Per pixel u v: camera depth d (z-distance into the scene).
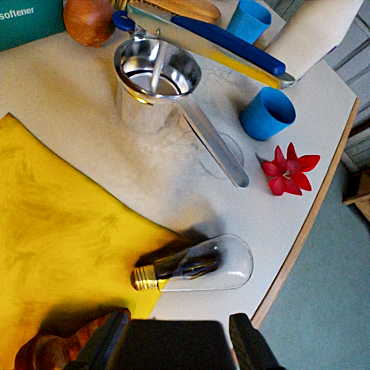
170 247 0.260
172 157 0.300
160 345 0.054
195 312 0.246
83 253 0.226
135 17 0.212
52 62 0.283
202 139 0.230
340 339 1.351
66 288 0.209
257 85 0.418
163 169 0.290
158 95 0.222
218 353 0.050
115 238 0.242
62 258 0.217
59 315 0.199
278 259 0.308
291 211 0.344
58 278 0.210
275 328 1.218
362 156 1.799
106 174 0.262
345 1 0.299
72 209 0.236
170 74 0.293
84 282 0.217
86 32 0.266
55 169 0.242
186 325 0.064
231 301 0.265
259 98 0.313
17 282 0.195
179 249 0.263
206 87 0.365
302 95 0.468
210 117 0.346
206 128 0.240
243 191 0.323
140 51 0.257
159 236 0.260
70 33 0.272
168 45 0.256
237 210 0.309
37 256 0.209
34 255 0.208
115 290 0.225
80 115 0.274
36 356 0.155
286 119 0.349
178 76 0.287
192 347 0.053
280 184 0.323
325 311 1.380
